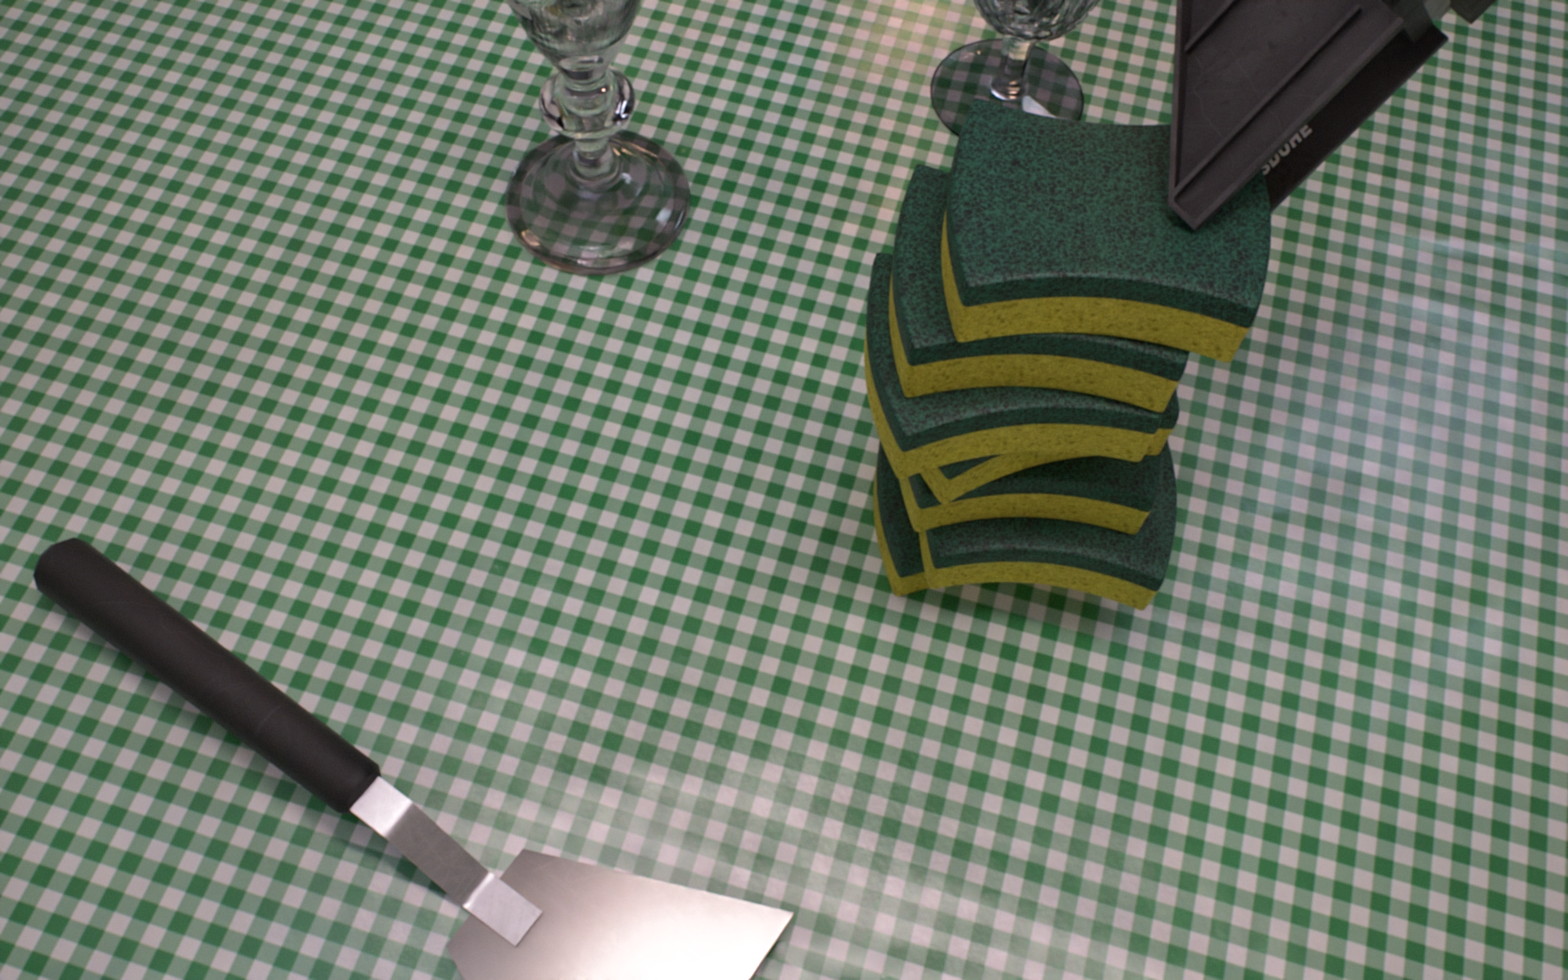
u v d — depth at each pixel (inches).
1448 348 24.33
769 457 22.96
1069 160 16.36
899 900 19.61
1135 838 20.11
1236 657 21.48
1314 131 17.02
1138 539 19.99
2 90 26.35
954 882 19.75
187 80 26.58
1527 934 19.60
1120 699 21.11
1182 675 21.32
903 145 26.23
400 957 19.09
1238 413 23.59
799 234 25.17
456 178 25.60
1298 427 23.48
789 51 27.31
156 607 20.36
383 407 23.24
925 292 16.78
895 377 17.46
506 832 19.93
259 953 19.07
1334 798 20.46
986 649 21.44
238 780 20.19
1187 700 21.13
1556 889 19.90
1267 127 15.31
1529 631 21.80
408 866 19.67
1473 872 19.99
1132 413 17.25
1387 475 23.08
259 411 23.14
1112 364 16.70
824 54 27.30
